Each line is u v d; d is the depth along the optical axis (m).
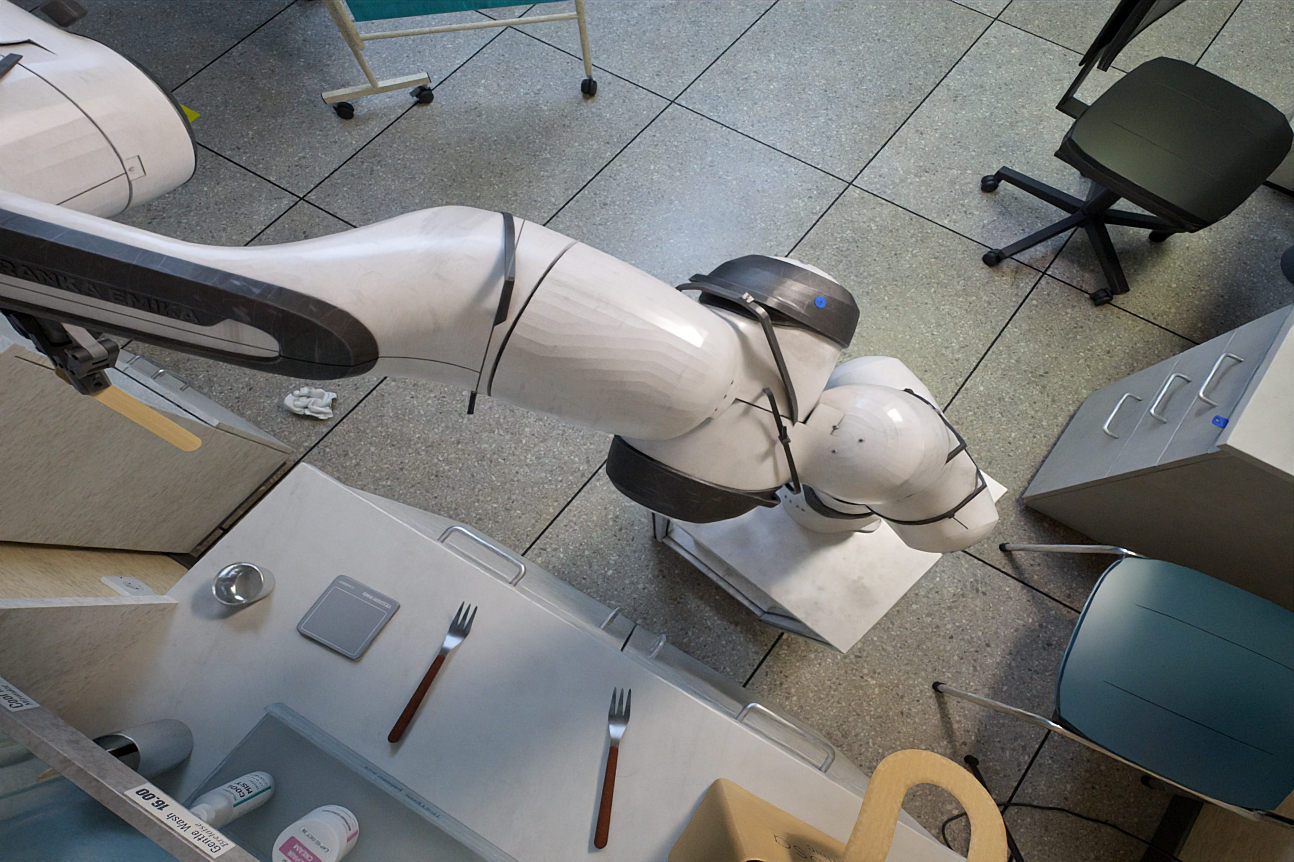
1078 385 1.913
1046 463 1.768
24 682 0.696
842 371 0.703
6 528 1.186
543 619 0.832
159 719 0.788
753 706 0.904
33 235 0.262
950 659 1.670
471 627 0.828
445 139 2.145
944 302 1.990
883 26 2.332
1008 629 1.695
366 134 2.145
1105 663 1.251
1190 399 1.340
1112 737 1.209
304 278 0.288
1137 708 1.218
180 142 0.358
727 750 0.789
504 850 0.753
